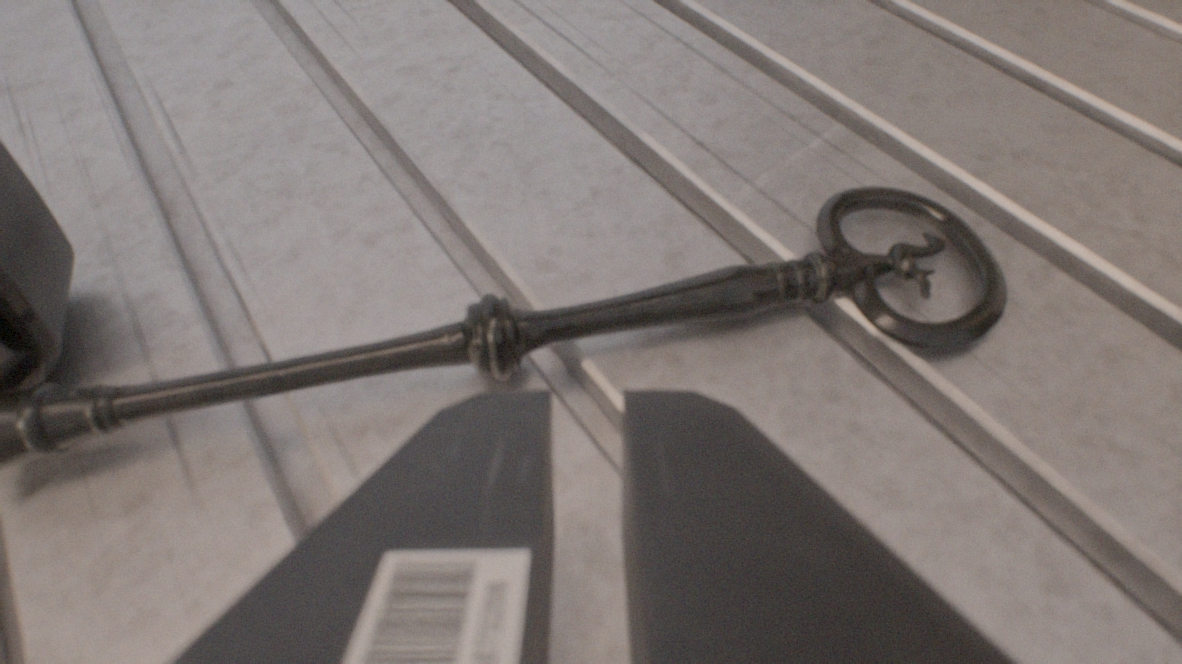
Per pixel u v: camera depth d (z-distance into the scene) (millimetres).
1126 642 118
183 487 144
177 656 60
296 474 158
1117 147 195
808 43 232
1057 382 150
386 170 220
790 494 79
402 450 88
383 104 221
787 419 148
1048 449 141
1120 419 144
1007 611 122
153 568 134
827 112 221
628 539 90
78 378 162
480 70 231
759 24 241
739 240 190
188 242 205
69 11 268
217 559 134
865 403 149
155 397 138
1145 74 215
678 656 59
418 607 64
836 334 175
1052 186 187
